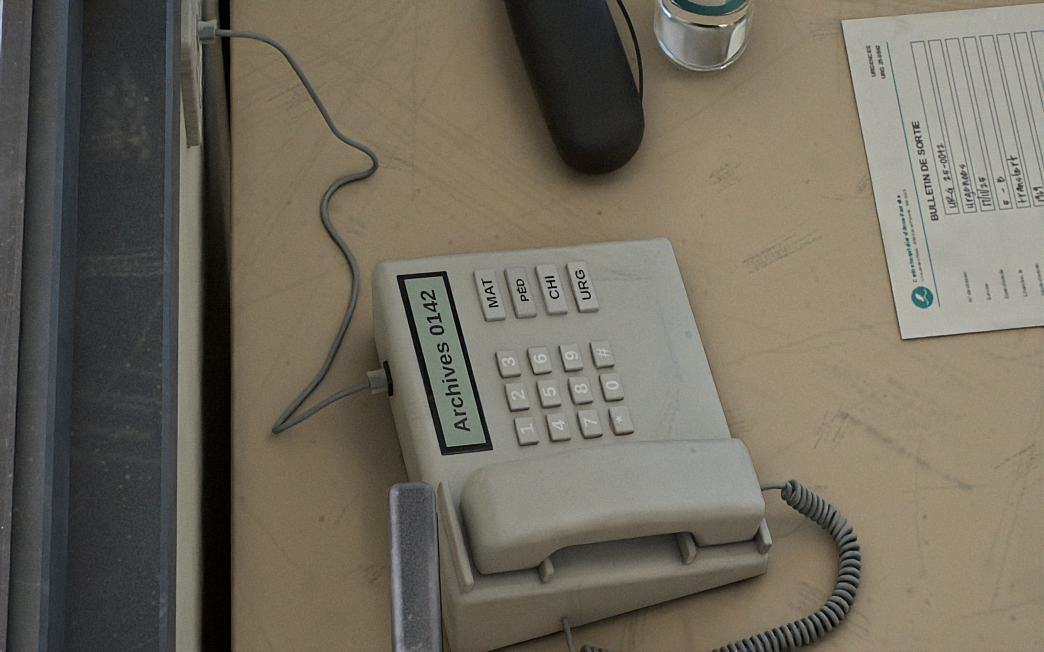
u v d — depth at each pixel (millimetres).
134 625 1147
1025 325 1678
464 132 1738
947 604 1587
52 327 1145
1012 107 1758
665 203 1716
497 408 1580
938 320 1678
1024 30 1787
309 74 1756
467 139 1735
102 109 1273
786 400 1650
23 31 1210
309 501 1608
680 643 1570
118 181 1254
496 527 1500
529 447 1572
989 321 1679
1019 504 1620
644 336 1636
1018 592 1592
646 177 1725
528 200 1714
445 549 1526
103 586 1155
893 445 1637
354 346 1660
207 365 1744
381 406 1640
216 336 1855
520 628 1549
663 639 1571
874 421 1644
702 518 1540
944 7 1796
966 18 1791
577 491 1518
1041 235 1711
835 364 1663
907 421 1645
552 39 1726
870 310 1682
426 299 1606
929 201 1721
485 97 1751
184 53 1552
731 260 1697
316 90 1750
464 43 1771
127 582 1156
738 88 1760
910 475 1627
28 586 1086
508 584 1521
